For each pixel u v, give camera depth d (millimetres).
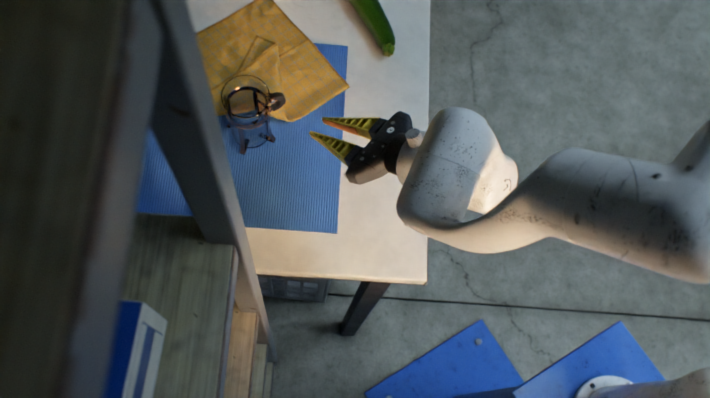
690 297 1981
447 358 1858
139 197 1038
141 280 552
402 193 686
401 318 1897
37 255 183
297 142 1089
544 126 2134
